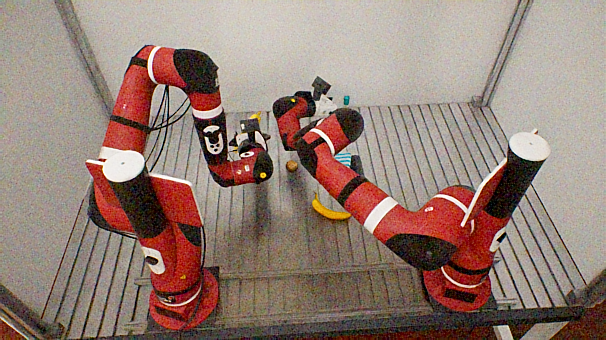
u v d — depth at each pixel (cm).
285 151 179.8
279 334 129.4
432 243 104.0
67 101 154.9
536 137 94.0
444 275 130.6
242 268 145.0
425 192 167.0
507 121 184.3
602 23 128.2
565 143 147.3
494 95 194.4
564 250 148.8
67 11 152.3
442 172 173.9
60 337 127.9
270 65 179.1
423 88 193.7
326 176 116.5
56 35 149.8
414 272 142.9
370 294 137.7
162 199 97.7
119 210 111.1
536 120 163.3
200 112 123.3
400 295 138.8
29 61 133.0
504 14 169.2
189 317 127.5
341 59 179.3
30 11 135.1
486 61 185.2
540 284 140.3
